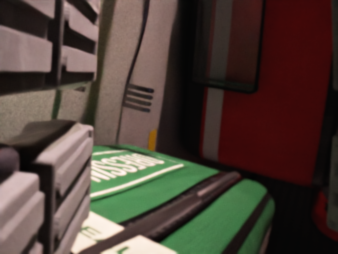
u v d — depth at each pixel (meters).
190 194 0.133
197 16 0.328
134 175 0.150
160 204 0.118
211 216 0.117
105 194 0.118
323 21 0.275
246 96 0.314
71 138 0.055
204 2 0.337
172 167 0.177
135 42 0.272
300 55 0.286
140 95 0.258
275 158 0.303
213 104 0.333
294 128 0.292
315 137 0.282
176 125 0.367
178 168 0.177
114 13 0.243
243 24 0.315
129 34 0.263
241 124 0.318
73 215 0.053
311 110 0.283
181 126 0.381
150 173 0.158
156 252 0.076
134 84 0.278
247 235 0.115
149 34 0.291
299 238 0.677
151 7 0.289
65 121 0.063
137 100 0.258
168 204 0.120
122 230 0.084
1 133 0.168
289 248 0.643
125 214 0.105
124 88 0.265
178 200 0.126
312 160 0.284
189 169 0.184
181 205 0.114
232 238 0.106
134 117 0.284
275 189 0.910
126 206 0.113
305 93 0.285
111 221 0.096
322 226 0.282
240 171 0.747
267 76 0.303
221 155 0.334
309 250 0.633
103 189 0.123
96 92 0.234
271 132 0.304
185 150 0.402
